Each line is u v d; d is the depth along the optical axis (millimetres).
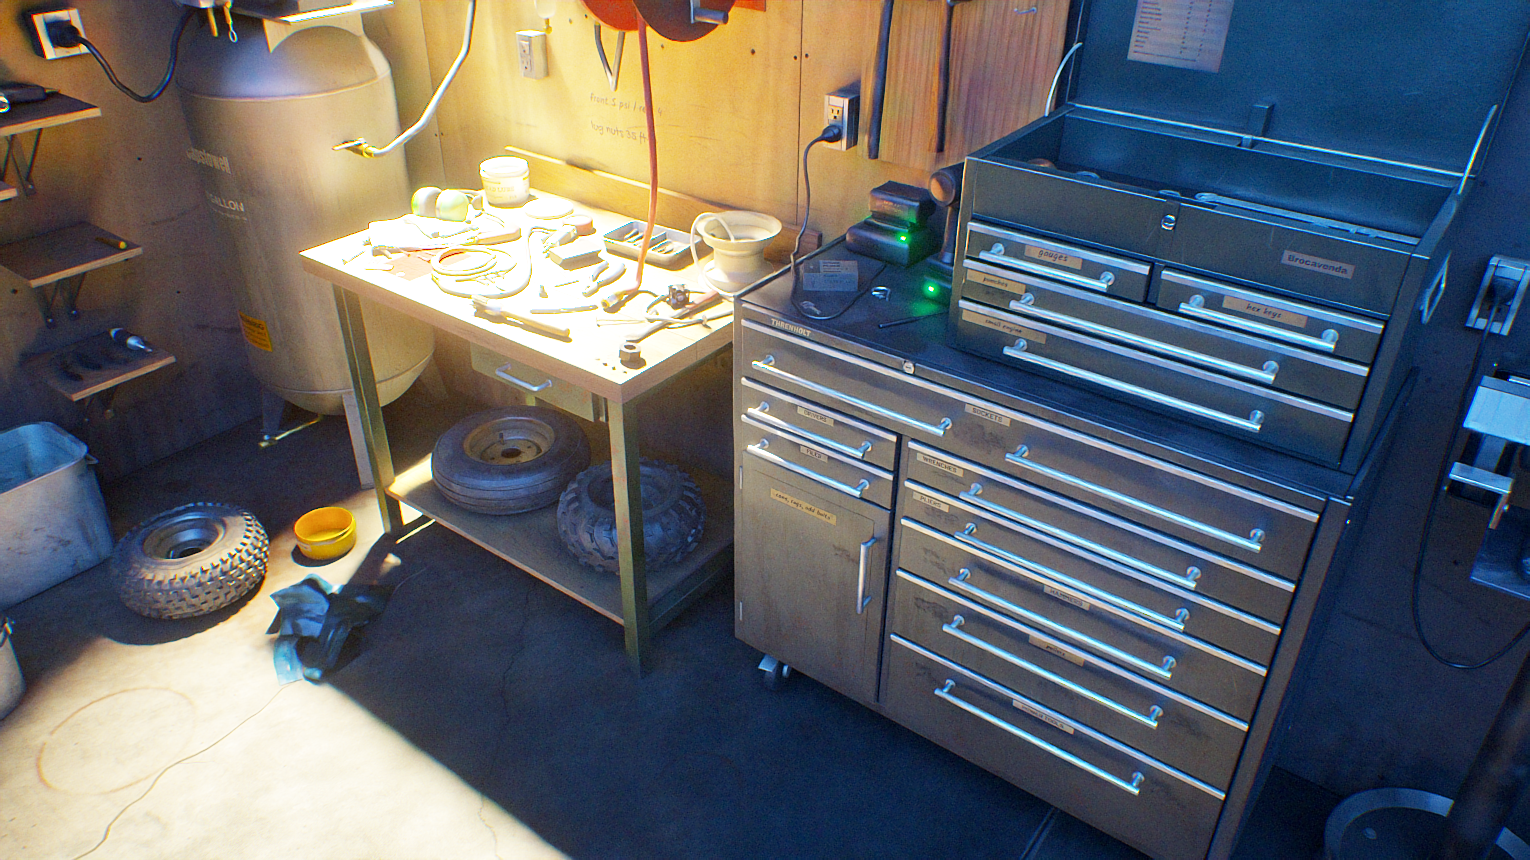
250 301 2897
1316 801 2216
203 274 3145
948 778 2259
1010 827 2157
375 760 2286
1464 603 1908
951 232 1907
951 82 2048
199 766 2269
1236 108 1775
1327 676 2124
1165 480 1596
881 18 2028
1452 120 1605
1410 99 1627
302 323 2891
